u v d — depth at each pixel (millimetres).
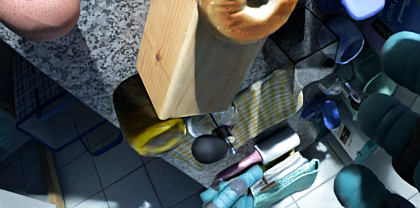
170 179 1092
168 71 281
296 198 935
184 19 245
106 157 1214
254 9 216
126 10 297
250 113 587
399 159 71
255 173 294
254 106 572
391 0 401
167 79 286
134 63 358
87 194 1166
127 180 1141
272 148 706
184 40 249
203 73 286
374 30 499
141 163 1155
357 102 534
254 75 499
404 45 62
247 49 286
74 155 1268
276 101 597
